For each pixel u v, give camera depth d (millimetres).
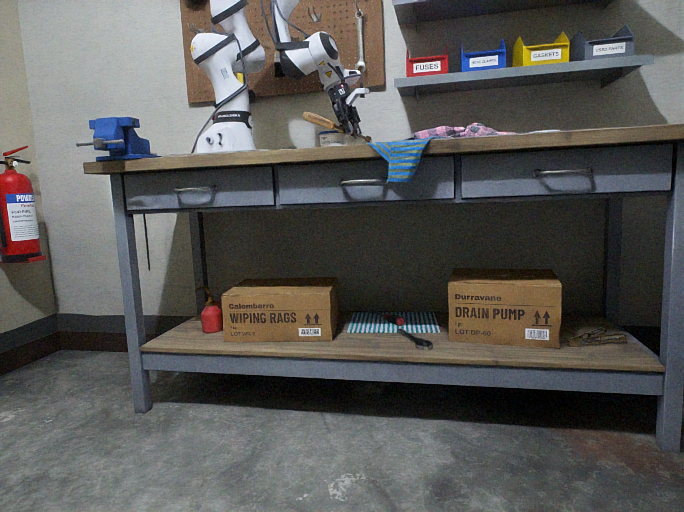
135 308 1577
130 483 1231
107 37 2071
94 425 1555
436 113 1810
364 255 1950
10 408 1711
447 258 1876
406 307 1941
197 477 1244
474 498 1114
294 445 1380
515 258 1819
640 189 1188
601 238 1741
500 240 1822
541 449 1304
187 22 1955
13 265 2109
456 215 1845
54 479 1263
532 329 1416
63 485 1235
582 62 1457
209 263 2113
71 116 2166
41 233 2259
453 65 1772
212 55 1458
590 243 1752
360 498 1132
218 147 1526
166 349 1569
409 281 1923
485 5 1633
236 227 2060
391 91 1835
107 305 2265
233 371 1533
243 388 1797
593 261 1758
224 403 1676
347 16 1810
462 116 1790
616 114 1675
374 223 1922
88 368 2082
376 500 1122
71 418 1612
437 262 1887
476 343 1479
